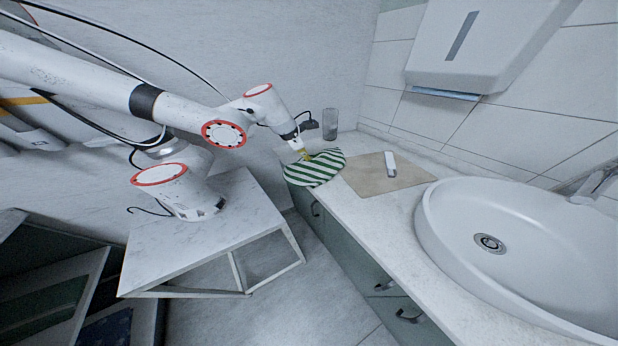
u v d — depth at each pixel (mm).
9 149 407
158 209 546
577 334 192
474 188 468
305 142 906
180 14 423
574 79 376
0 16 244
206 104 590
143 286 367
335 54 678
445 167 701
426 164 721
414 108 706
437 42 448
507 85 446
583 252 352
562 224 387
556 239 388
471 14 376
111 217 724
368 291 706
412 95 686
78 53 393
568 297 300
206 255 419
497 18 350
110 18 381
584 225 359
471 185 462
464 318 295
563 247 374
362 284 735
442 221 443
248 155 831
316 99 786
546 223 408
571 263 348
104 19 378
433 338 397
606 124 371
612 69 337
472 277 254
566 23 353
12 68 197
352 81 810
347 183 611
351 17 610
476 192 476
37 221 601
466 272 259
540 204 412
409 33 590
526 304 214
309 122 496
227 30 483
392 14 605
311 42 607
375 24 668
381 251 397
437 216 456
